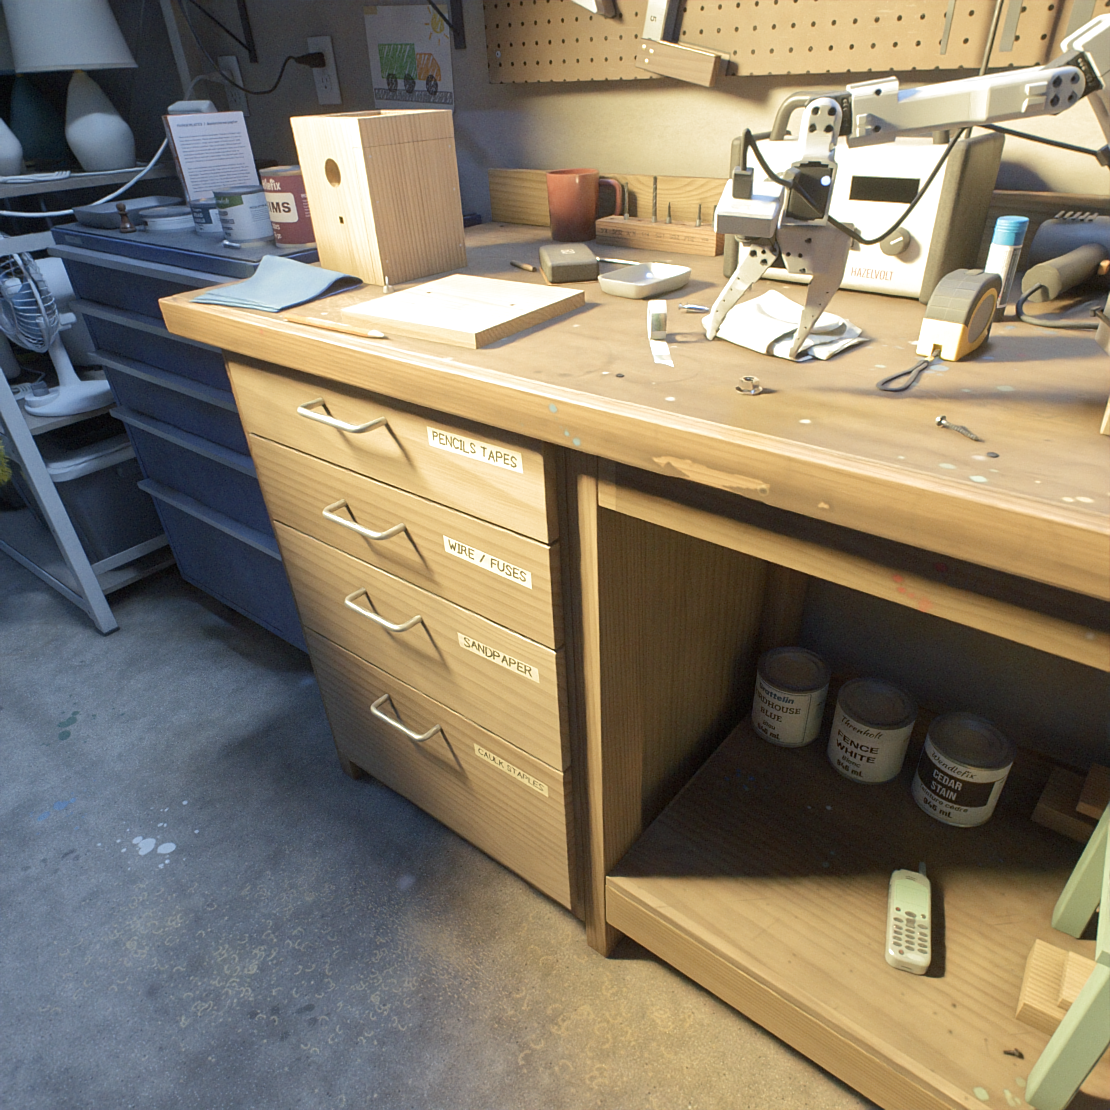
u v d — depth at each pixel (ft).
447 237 3.433
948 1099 2.725
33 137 6.174
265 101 5.533
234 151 4.641
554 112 4.167
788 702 3.947
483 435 2.542
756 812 3.766
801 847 3.589
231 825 4.674
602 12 3.532
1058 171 2.964
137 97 6.478
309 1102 3.392
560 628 2.819
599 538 2.527
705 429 1.901
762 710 4.092
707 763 4.040
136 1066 3.548
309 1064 3.523
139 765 5.118
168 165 6.005
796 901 3.361
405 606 3.376
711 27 3.351
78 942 4.076
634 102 3.869
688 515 2.241
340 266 3.446
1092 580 1.486
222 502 5.097
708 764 4.034
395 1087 3.428
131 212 4.642
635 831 3.614
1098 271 2.626
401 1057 3.531
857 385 2.101
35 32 5.117
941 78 3.057
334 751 5.150
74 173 5.771
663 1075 3.421
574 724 3.096
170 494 5.472
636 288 2.898
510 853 3.856
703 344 2.456
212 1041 3.626
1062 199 2.872
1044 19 2.680
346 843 4.529
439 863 4.387
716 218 1.601
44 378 6.628
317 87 5.133
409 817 4.667
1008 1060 2.799
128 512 6.532
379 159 3.077
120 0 6.028
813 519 1.992
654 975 3.797
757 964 3.136
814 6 3.081
